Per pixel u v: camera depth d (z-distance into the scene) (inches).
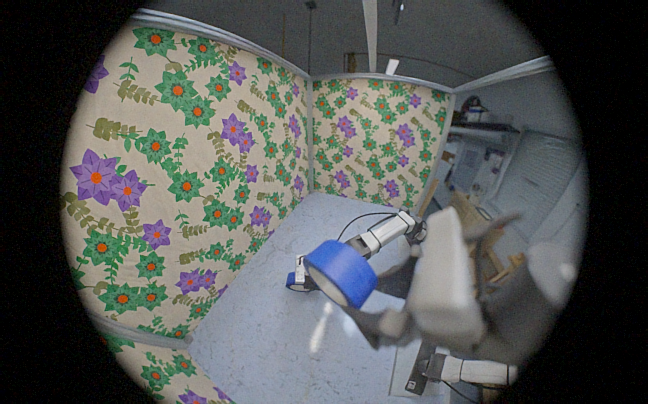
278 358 8.52
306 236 28.30
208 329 9.09
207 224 12.80
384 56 54.18
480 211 38.21
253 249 22.45
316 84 26.73
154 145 5.37
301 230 29.84
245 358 7.49
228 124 12.78
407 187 33.06
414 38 28.63
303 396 4.52
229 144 13.94
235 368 5.88
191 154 9.40
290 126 26.05
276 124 21.70
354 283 4.86
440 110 19.53
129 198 3.82
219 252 14.80
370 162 33.69
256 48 10.10
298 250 24.91
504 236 25.88
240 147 15.84
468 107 46.73
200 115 8.90
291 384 5.74
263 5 15.28
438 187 98.47
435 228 2.93
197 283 10.68
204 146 10.66
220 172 13.72
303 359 8.82
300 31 35.61
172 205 8.19
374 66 17.16
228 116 12.33
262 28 28.53
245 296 15.47
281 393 4.52
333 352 9.77
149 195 5.71
